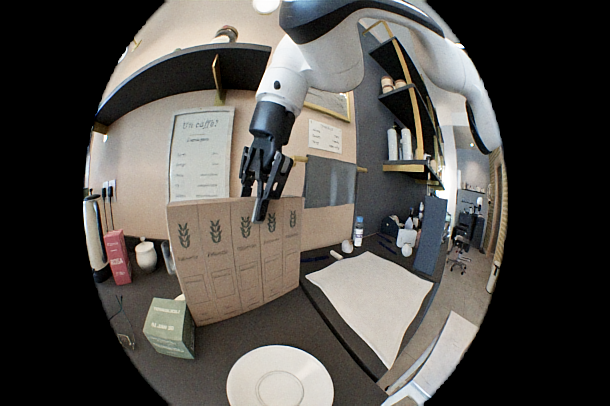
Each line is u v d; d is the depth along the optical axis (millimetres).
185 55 138
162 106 243
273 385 88
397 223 646
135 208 234
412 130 804
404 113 635
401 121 752
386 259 415
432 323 528
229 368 100
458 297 488
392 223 619
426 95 629
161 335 63
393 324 160
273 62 169
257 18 306
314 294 291
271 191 187
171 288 201
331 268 389
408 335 121
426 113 495
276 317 221
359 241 514
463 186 1698
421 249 299
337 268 385
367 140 589
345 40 92
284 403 62
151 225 278
